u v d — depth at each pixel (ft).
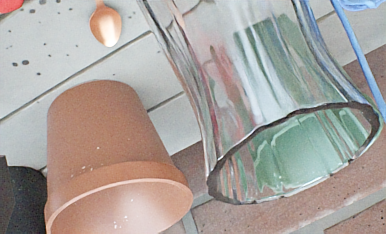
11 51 1.329
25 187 1.692
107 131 1.393
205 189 1.929
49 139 1.483
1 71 1.374
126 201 1.641
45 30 1.309
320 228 1.714
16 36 1.294
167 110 1.737
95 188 1.279
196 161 1.986
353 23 1.645
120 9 1.330
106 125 1.407
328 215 1.719
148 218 1.608
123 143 1.375
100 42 1.365
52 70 1.432
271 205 1.802
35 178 1.751
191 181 1.963
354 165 1.734
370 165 1.711
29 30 1.292
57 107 1.498
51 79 1.460
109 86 1.509
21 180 1.705
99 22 1.338
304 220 1.736
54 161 1.411
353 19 1.628
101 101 1.462
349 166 1.740
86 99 1.466
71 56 1.412
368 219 1.654
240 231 1.812
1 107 1.488
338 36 1.678
